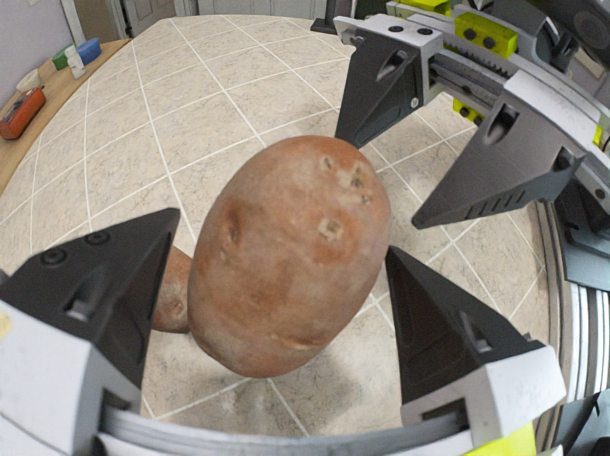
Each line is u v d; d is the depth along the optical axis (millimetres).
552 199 85
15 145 359
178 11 1400
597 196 65
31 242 214
